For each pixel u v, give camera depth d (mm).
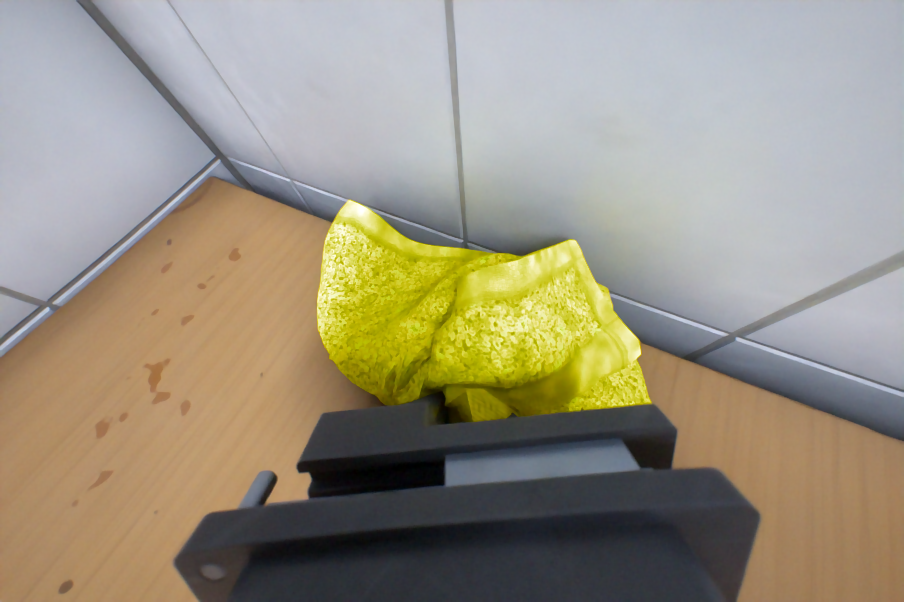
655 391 160
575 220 149
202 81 198
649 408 77
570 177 131
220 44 165
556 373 116
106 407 186
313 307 202
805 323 139
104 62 201
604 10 86
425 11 106
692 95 92
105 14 191
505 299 107
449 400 120
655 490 60
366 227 163
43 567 154
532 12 93
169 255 233
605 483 62
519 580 53
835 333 137
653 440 73
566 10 89
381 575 57
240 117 211
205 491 161
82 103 199
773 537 133
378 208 225
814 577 127
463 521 59
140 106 220
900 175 88
